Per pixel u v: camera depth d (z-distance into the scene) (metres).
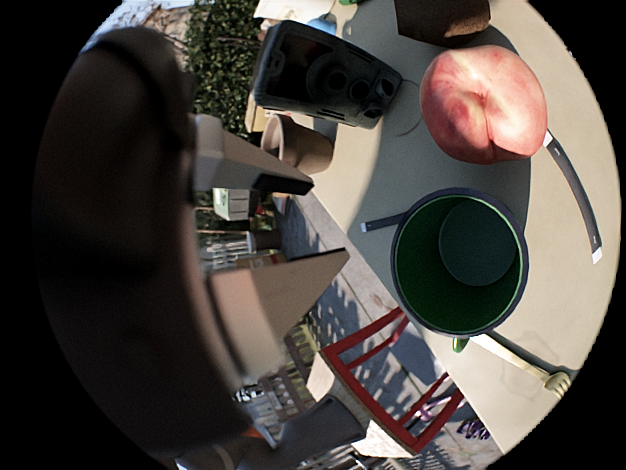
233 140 0.062
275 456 0.168
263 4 0.176
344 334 1.556
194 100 1.497
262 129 1.736
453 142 0.081
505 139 0.056
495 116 0.053
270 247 2.720
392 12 0.128
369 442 0.248
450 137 0.080
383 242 0.218
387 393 1.051
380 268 0.225
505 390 0.055
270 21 0.965
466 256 0.128
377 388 1.159
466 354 0.115
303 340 2.430
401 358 0.703
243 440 0.183
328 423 0.297
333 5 0.216
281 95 0.133
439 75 0.067
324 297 1.815
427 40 0.086
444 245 0.147
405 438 0.178
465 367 0.111
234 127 2.103
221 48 1.262
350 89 0.150
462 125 0.068
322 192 0.326
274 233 2.754
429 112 0.086
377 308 1.184
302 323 2.310
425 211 0.104
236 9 0.925
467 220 0.127
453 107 0.067
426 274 0.128
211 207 2.526
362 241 0.250
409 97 0.159
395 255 0.112
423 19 0.063
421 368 0.594
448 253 0.144
